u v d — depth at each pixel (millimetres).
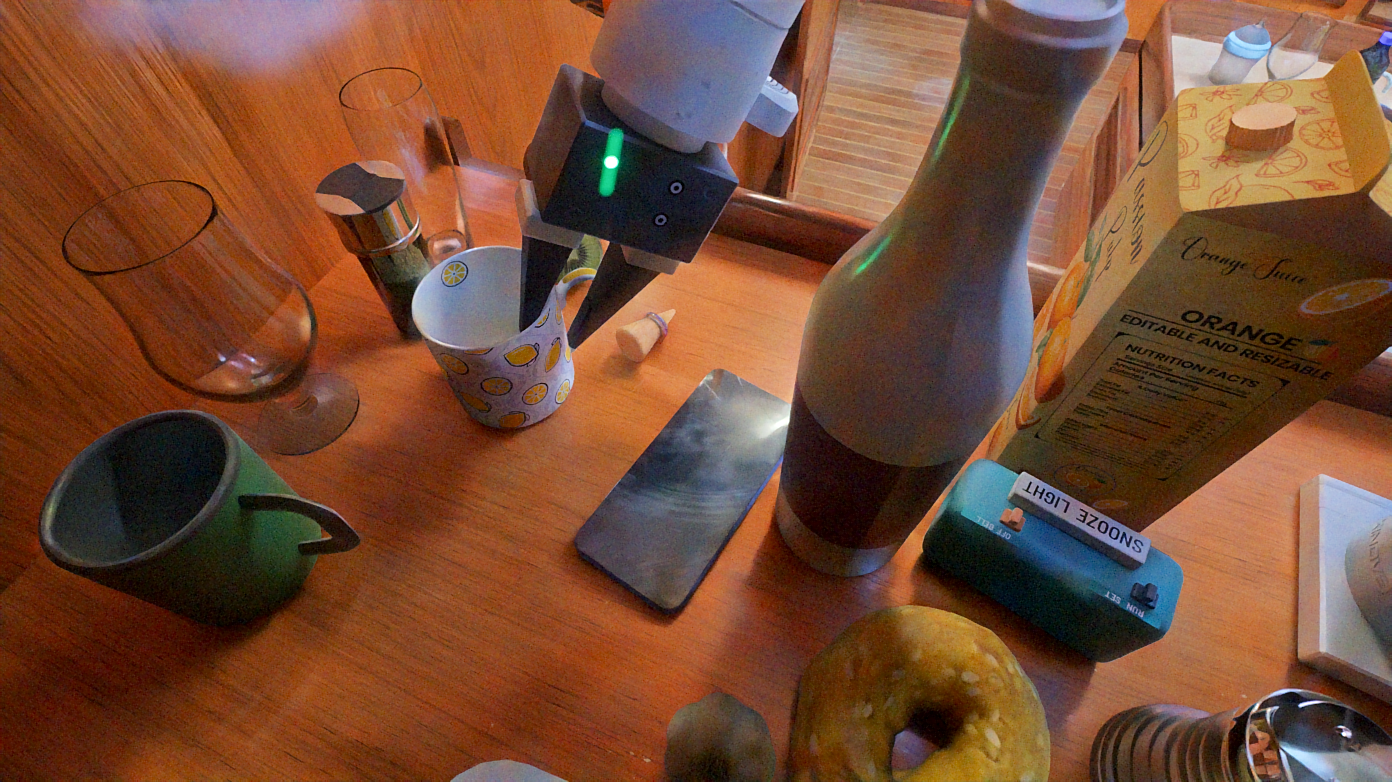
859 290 212
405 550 367
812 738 281
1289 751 204
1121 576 288
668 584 344
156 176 367
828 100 2168
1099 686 319
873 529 292
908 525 297
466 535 372
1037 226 1784
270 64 408
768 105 324
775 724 312
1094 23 136
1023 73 144
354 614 347
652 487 377
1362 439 397
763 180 1822
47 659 336
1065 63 140
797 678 324
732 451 390
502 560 363
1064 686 319
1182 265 239
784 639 335
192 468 342
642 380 433
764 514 376
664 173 292
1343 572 331
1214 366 265
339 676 328
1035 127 154
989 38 145
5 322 323
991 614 340
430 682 326
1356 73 225
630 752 306
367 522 377
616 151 278
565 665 330
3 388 330
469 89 586
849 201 1859
